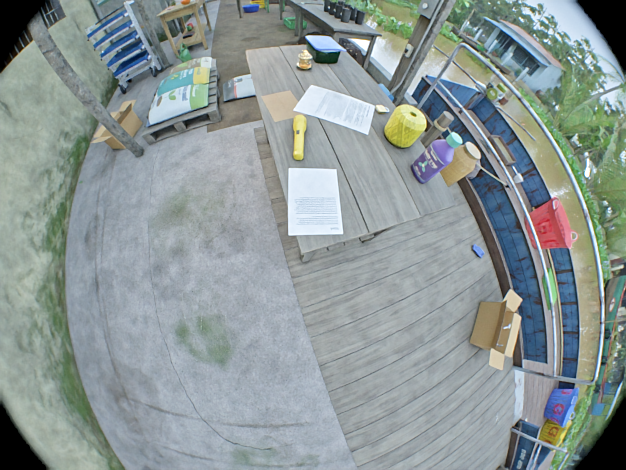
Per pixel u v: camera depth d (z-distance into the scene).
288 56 0.689
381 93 0.657
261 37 2.072
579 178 2.911
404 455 0.752
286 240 1.151
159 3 1.278
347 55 0.754
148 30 1.049
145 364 0.801
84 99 0.520
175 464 0.559
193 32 1.739
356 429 0.831
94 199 1.062
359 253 1.176
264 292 1.047
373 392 0.917
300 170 0.486
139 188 1.144
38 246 0.574
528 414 0.780
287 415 0.835
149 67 1.411
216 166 1.263
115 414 0.593
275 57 0.679
